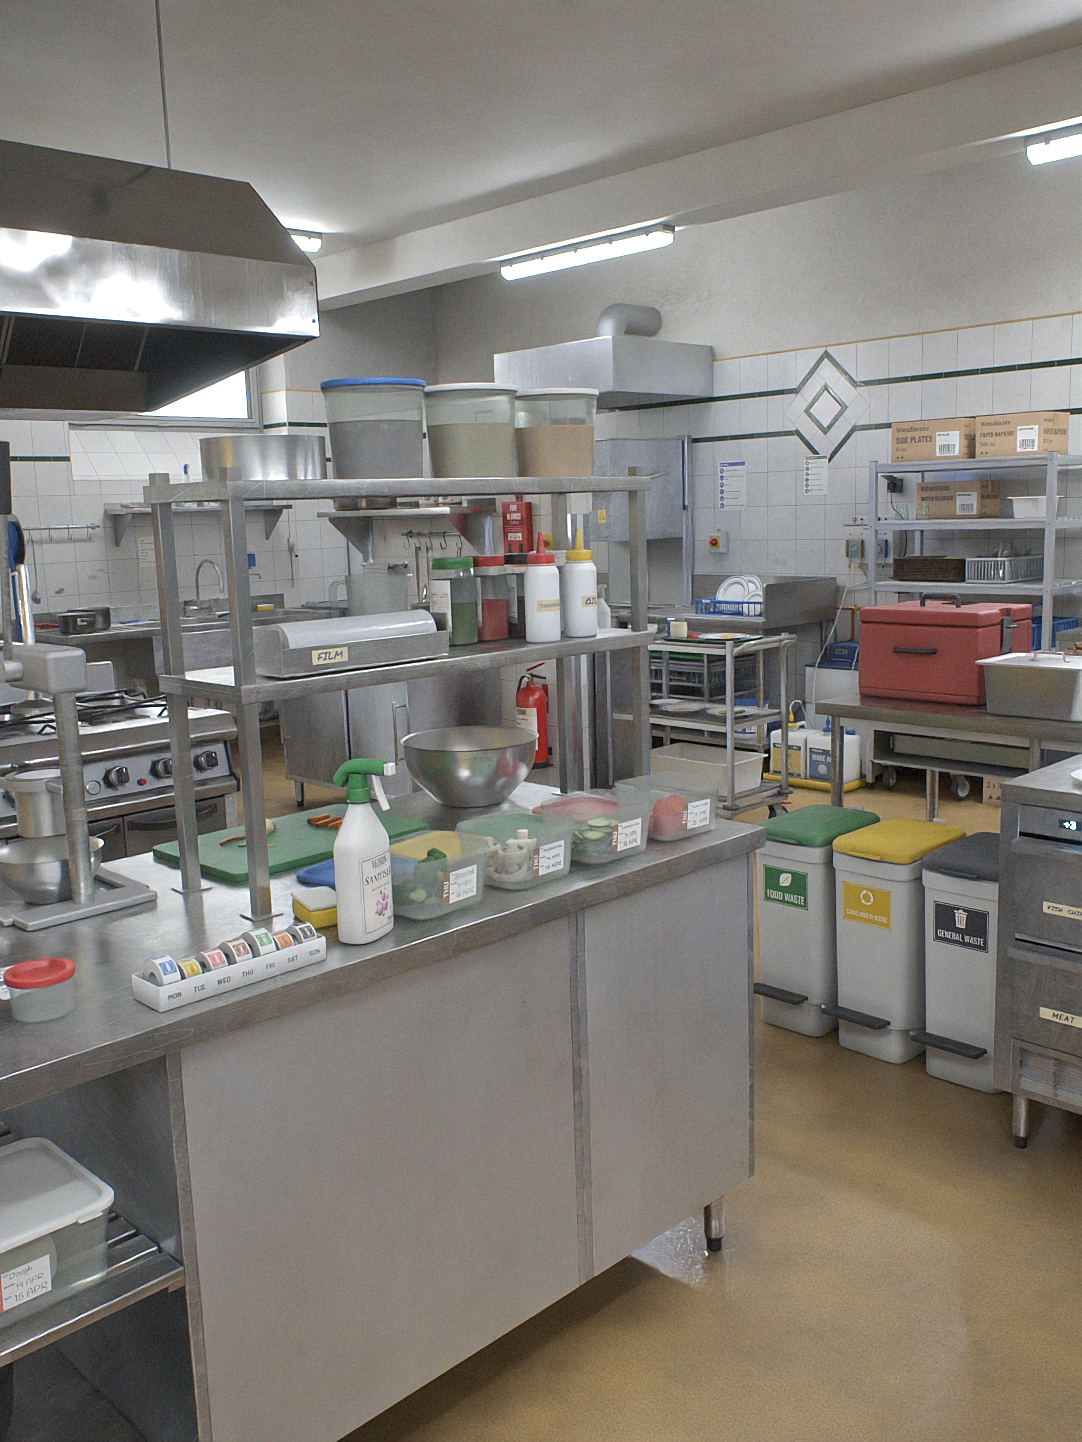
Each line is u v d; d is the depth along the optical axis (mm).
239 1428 1777
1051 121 4916
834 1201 2803
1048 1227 2677
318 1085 1816
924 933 3463
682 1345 2340
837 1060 3505
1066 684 3464
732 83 5123
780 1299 2465
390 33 4468
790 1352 2311
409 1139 1946
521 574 2610
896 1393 2197
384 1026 1890
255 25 4355
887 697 3991
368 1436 2136
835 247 7077
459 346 9381
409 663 2172
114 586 7963
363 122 5475
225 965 1708
